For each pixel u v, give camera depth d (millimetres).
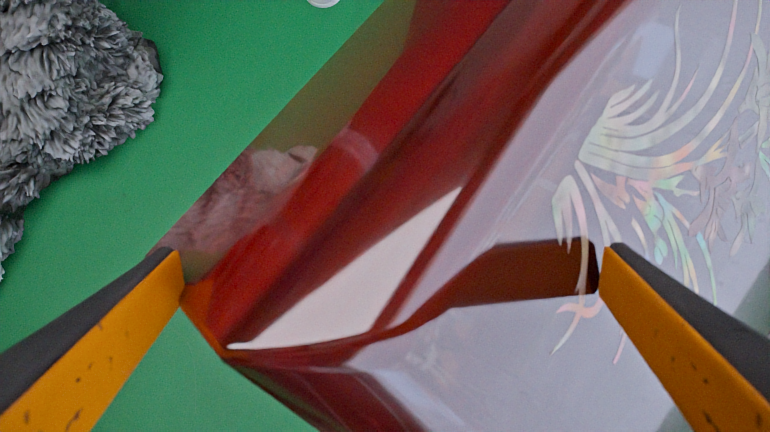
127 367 88
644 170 115
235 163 155
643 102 112
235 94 506
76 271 454
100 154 478
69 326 79
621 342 117
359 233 88
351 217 89
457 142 93
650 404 126
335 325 82
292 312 83
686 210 125
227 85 509
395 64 123
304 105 151
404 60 121
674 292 84
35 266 457
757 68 137
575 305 107
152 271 100
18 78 397
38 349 73
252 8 537
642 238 117
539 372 103
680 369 77
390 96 111
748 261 145
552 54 101
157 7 540
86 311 84
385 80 120
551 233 101
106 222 468
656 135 116
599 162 106
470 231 91
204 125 496
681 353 77
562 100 100
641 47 110
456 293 90
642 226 117
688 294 84
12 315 444
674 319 79
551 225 101
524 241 97
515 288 97
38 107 410
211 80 511
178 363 428
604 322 113
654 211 118
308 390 84
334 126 122
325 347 82
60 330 78
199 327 93
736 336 72
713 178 130
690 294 84
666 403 130
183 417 415
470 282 91
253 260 97
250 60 517
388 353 85
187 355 430
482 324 94
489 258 93
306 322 82
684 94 120
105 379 82
